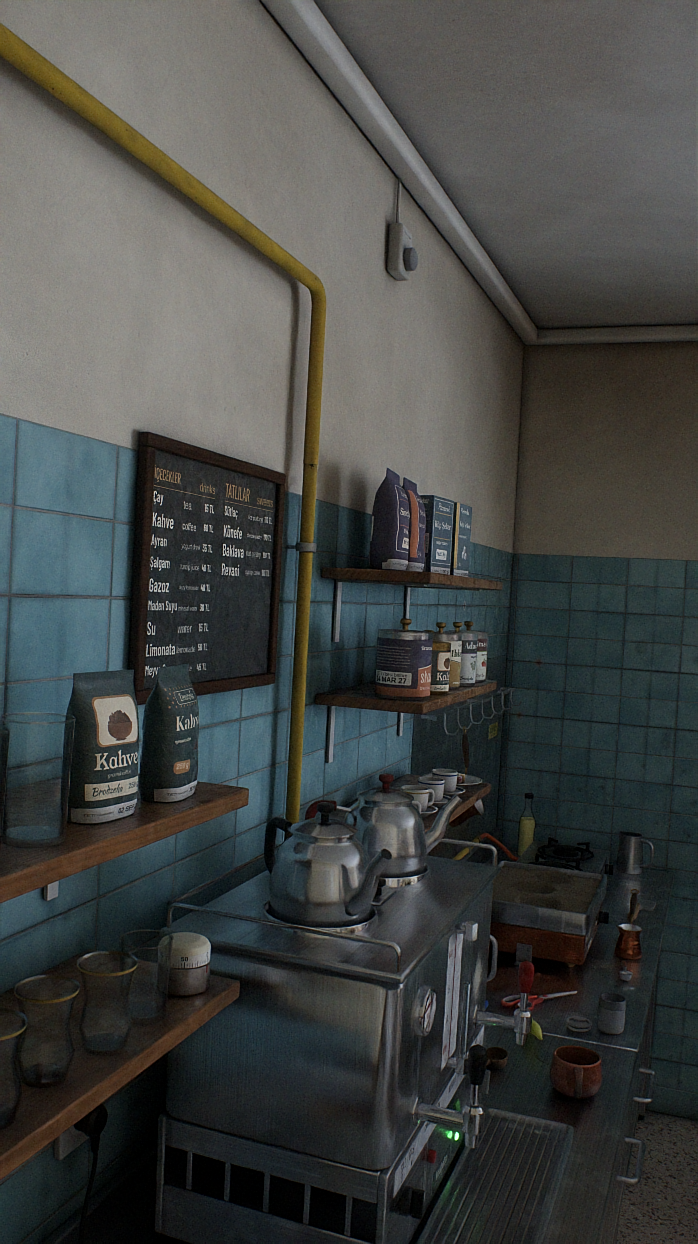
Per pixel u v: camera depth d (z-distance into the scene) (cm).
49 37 112.2
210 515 153.3
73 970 122.7
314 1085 126.2
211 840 162.1
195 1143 132.4
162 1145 134.3
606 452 361.8
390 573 193.5
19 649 114.9
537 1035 203.8
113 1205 136.2
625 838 347.1
